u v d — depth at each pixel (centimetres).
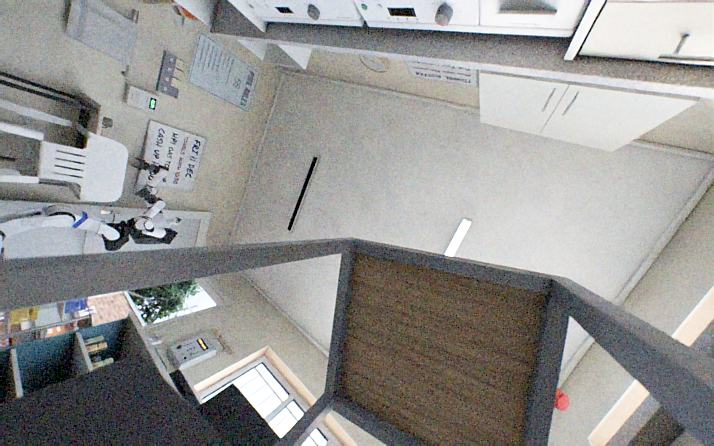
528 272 49.8
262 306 332.8
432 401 60.0
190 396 157.2
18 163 159.0
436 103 234.3
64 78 198.2
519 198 200.8
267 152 364.0
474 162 218.8
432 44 71.0
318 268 308.5
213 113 298.8
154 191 254.9
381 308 67.7
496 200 209.2
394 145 259.0
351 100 288.6
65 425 14.9
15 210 198.4
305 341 303.7
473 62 65.4
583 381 162.5
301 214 325.7
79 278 22.1
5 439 13.7
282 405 231.6
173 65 246.5
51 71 191.8
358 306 71.5
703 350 44.4
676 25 40.4
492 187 211.0
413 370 62.6
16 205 197.9
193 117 283.6
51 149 141.9
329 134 304.4
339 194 294.4
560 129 136.4
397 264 65.5
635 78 49.5
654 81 48.2
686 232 146.8
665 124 140.6
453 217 226.8
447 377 58.4
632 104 96.1
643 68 49.0
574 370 176.7
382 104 267.4
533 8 49.5
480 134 216.8
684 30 40.6
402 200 253.0
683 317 120.9
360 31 83.9
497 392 53.0
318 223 310.2
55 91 192.6
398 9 65.3
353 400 71.6
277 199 350.4
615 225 171.3
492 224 210.3
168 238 234.7
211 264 32.9
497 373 53.1
